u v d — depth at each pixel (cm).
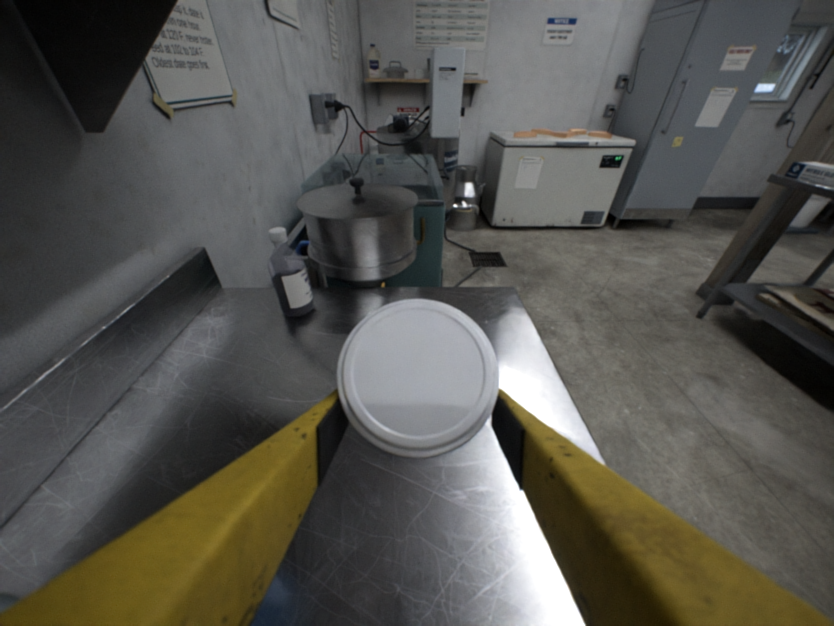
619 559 5.4
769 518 111.3
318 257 70.4
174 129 59.6
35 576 29.0
